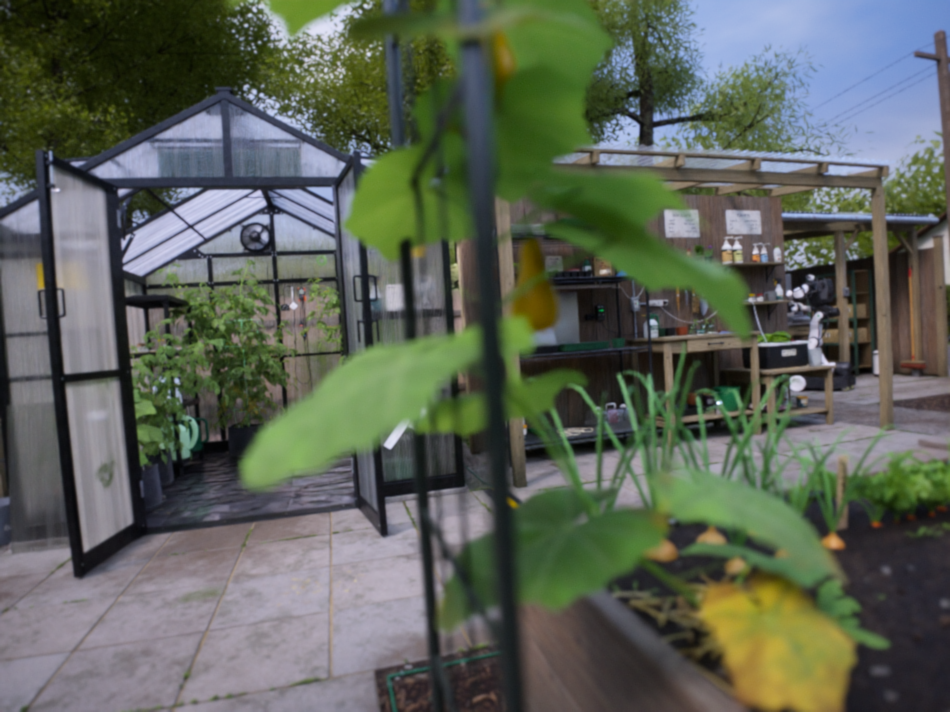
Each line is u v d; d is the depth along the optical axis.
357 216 0.736
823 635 0.552
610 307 4.671
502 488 0.421
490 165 0.415
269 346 5.068
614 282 4.626
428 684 1.478
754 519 0.565
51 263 2.253
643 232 0.551
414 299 0.843
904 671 0.698
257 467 0.472
